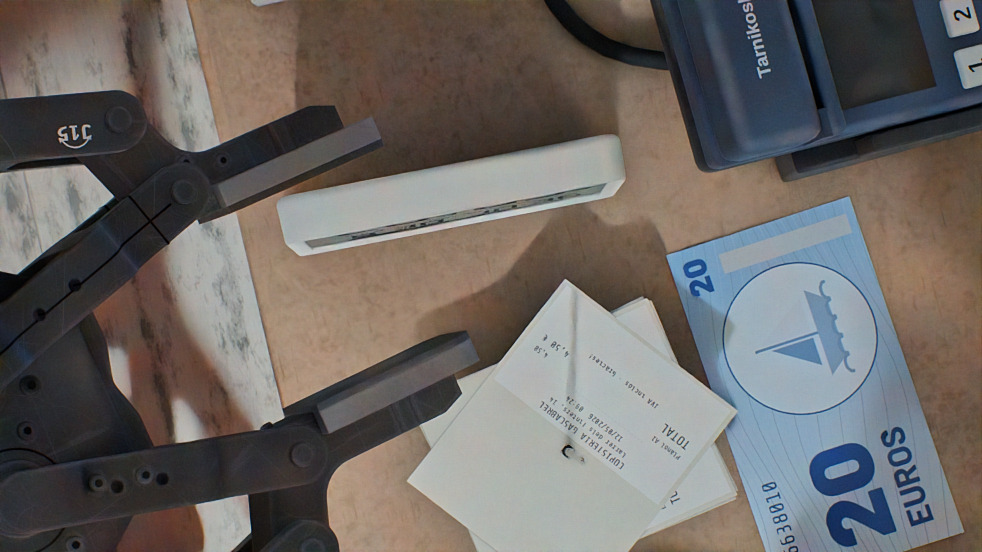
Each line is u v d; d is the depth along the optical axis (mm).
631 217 1078
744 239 1077
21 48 2036
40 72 2035
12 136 554
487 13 1082
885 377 1074
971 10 1020
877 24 1015
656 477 1054
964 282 1077
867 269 1076
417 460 1074
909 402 1074
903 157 1079
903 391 1074
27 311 547
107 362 559
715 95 981
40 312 551
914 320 1076
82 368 556
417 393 585
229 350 2026
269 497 571
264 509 575
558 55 1081
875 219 1078
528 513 1053
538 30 1081
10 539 548
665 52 1017
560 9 1075
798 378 1074
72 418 554
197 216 566
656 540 1072
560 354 1056
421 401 585
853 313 1076
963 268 1077
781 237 1077
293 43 1081
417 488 1054
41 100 557
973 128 1042
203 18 1082
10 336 544
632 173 1079
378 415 581
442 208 987
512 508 1054
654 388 1055
